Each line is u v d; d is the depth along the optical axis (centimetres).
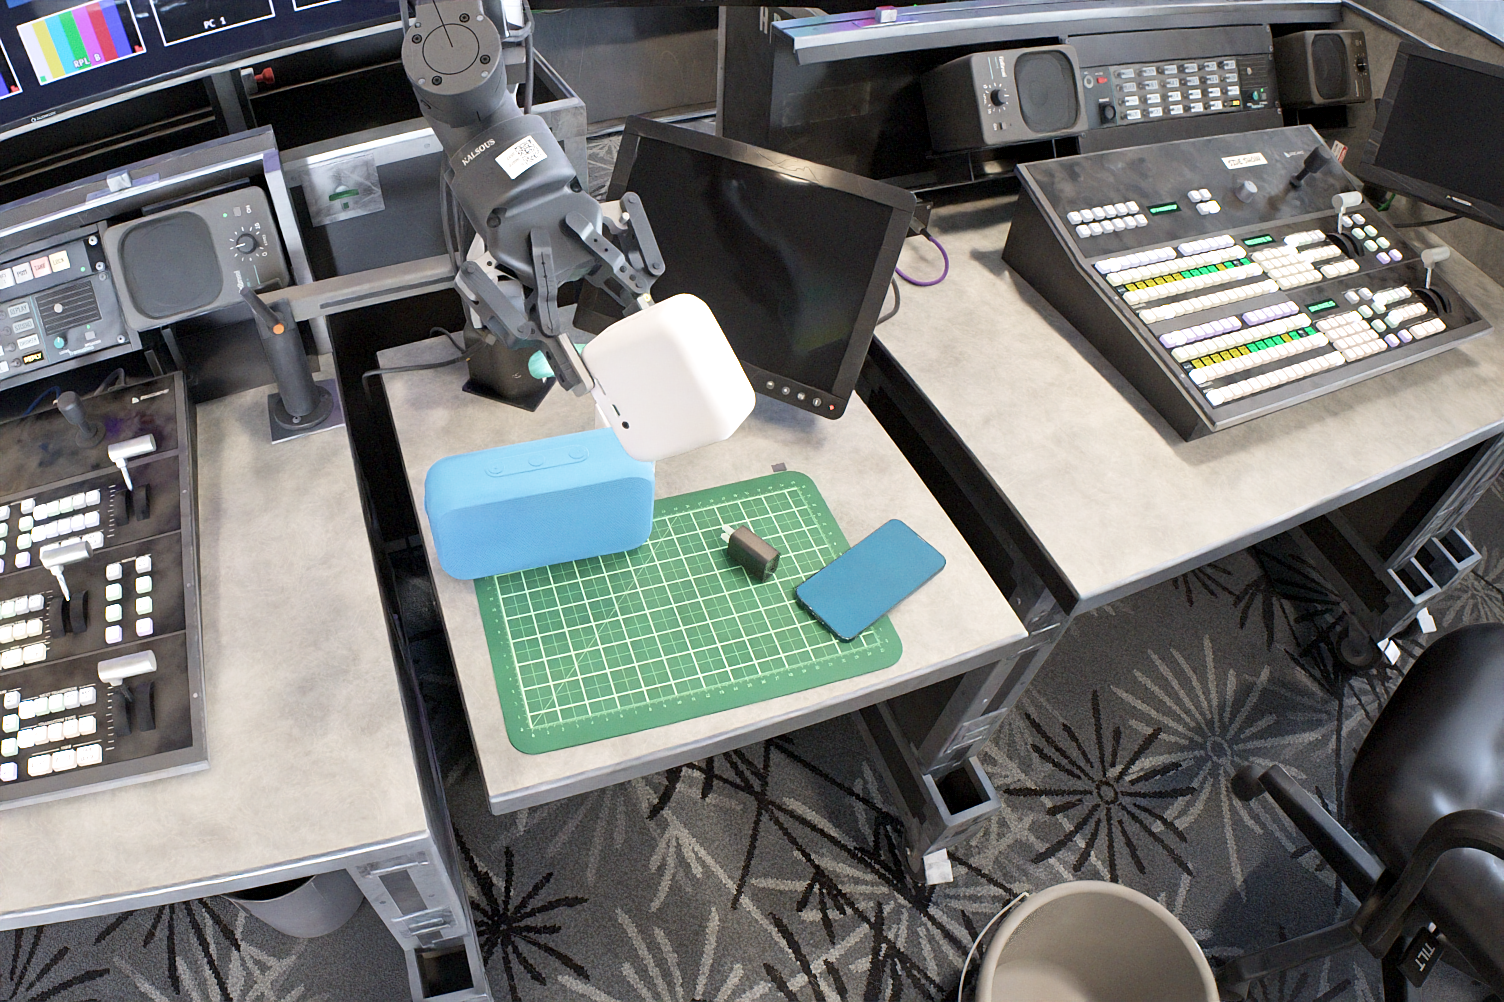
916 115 113.8
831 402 85.7
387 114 161.5
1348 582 121.0
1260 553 146.4
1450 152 78.3
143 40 119.0
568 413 98.8
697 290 90.3
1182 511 75.3
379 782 73.6
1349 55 96.9
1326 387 74.3
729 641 76.4
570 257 54.8
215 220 95.0
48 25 114.2
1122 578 72.2
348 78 152.7
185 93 151.1
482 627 82.2
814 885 128.2
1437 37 88.3
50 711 80.9
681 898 131.2
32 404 116.2
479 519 77.9
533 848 141.2
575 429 97.0
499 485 77.4
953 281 103.7
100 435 101.6
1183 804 120.6
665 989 122.5
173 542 91.1
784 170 82.6
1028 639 86.5
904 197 77.3
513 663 78.9
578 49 281.0
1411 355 74.5
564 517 78.7
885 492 84.1
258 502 97.6
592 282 57.6
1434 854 60.1
